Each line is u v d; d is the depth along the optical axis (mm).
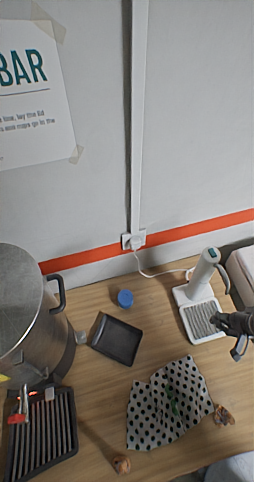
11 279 546
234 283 1074
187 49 454
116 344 902
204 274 797
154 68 462
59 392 813
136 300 984
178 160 647
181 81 493
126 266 1002
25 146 507
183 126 573
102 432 781
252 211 937
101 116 503
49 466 731
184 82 496
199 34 444
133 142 549
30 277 556
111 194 674
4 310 512
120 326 933
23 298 529
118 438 773
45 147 519
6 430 792
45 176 575
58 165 562
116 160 594
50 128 492
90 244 822
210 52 470
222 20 442
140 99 481
